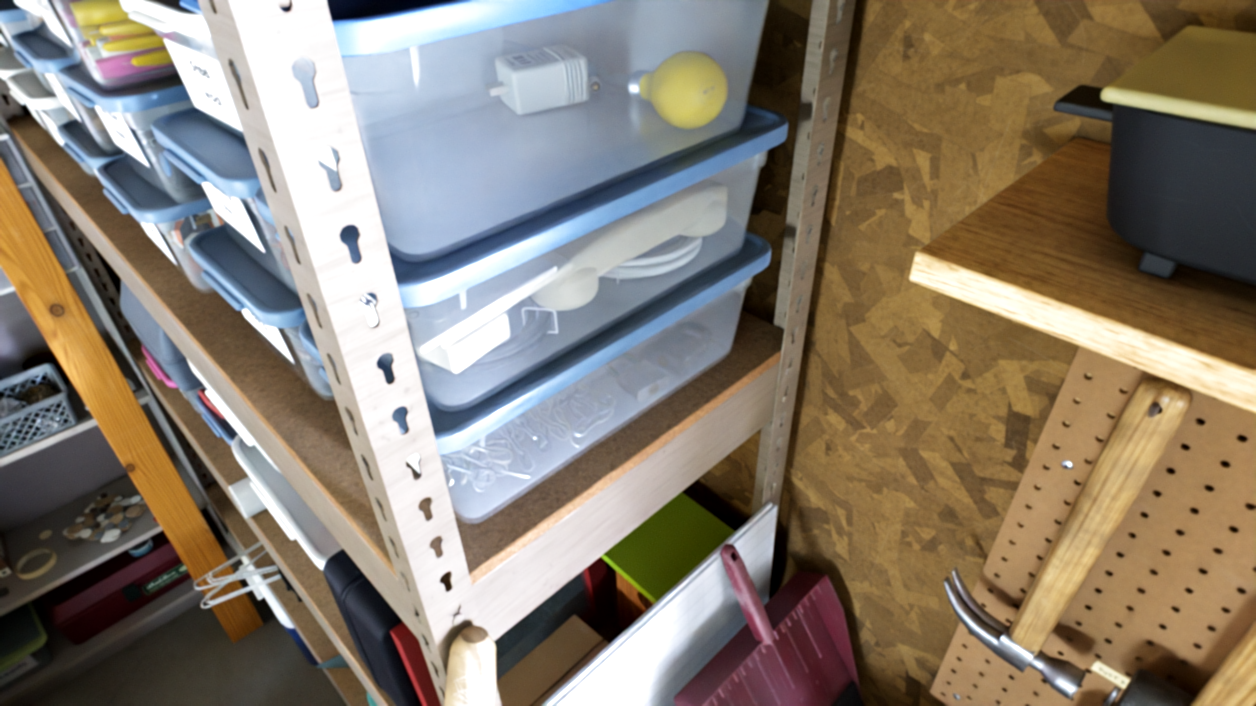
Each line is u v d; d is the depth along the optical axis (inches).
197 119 25.74
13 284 56.74
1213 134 12.20
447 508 19.13
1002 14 20.82
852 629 38.31
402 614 23.70
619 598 41.32
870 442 31.62
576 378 21.50
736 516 41.51
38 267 57.46
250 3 11.15
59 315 59.56
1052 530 25.89
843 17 22.52
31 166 55.75
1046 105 21.01
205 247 27.95
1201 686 24.38
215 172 21.48
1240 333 13.03
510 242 17.53
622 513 25.94
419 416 17.09
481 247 17.64
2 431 64.51
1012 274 14.84
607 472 24.36
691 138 23.21
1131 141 13.36
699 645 34.94
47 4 26.71
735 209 26.68
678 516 40.30
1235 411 20.08
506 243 17.49
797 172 26.85
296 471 26.69
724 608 35.38
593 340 22.45
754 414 30.23
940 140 23.67
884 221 26.43
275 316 23.89
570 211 19.11
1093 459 23.64
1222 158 12.33
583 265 21.55
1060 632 27.57
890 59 23.70
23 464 76.84
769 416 31.38
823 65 22.85
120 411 65.32
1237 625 22.62
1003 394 26.01
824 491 35.16
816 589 37.17
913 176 24.88
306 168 12.80
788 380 30.95
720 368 28.73
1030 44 20.64
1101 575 25.27
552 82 24.09
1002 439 26.83
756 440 37.21
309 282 14.36
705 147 22.47
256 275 26.14
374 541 22.27
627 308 23.48
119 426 65.70
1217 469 21.07
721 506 42.17
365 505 23.44
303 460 25.15
